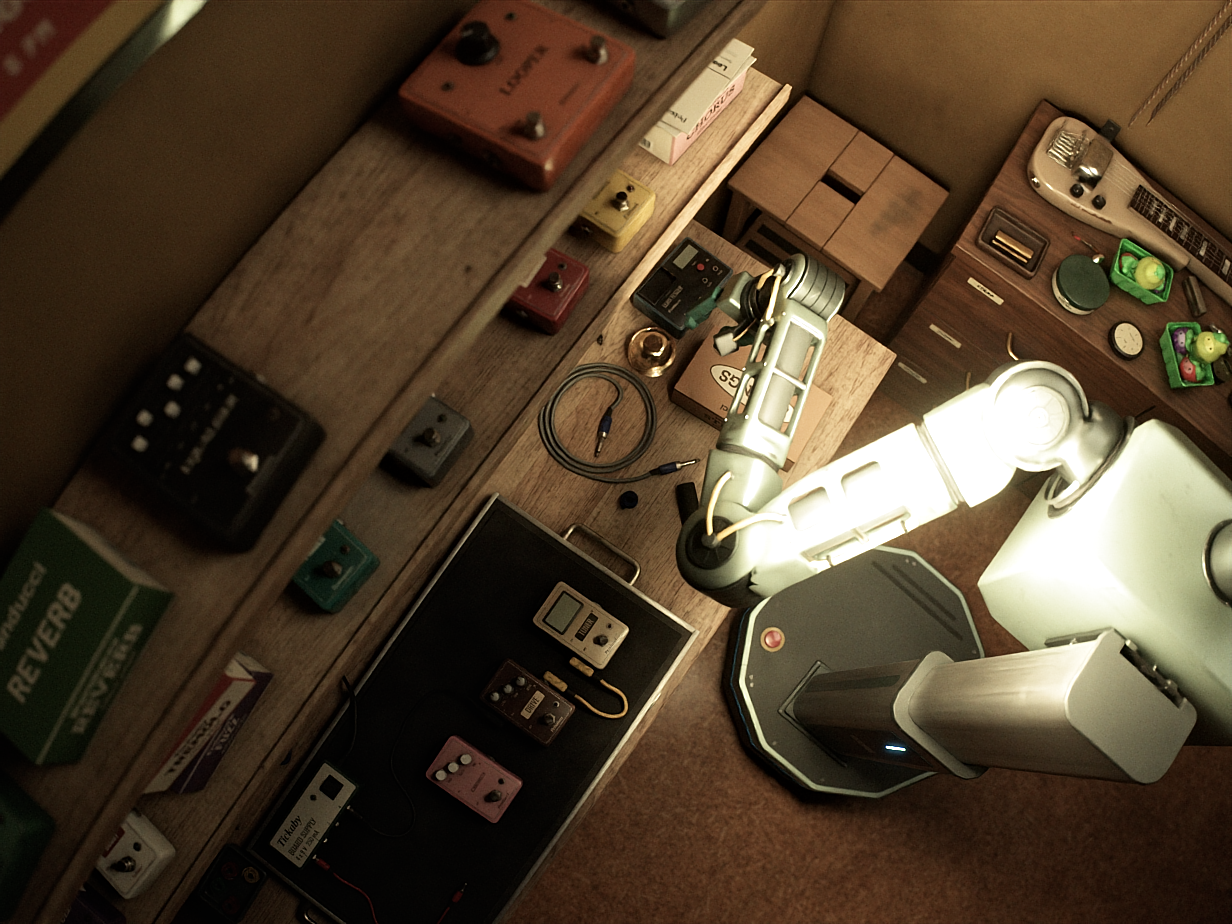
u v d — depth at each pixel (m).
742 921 1.898
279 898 1.161
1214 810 1.975
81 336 0.509
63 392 0.521
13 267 0.421
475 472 0.867
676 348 1.347
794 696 1.754
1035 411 0.773
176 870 0.764
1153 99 1.363
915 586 1.824
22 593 0.488
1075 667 0.729
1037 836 1.957
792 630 1.797
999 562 0.886
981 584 0.909
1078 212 1.441
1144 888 1.926
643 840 1.936
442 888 1.147
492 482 1.316
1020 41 1.463
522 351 0.898
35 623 0.484
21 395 0.484
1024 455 0.788
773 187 1.808
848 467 0.865
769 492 0.940
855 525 0.845
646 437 1.334
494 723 1.182
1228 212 1.442
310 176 0.634
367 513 0.854
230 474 0.535
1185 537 0.709
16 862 0.471
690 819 1.950
